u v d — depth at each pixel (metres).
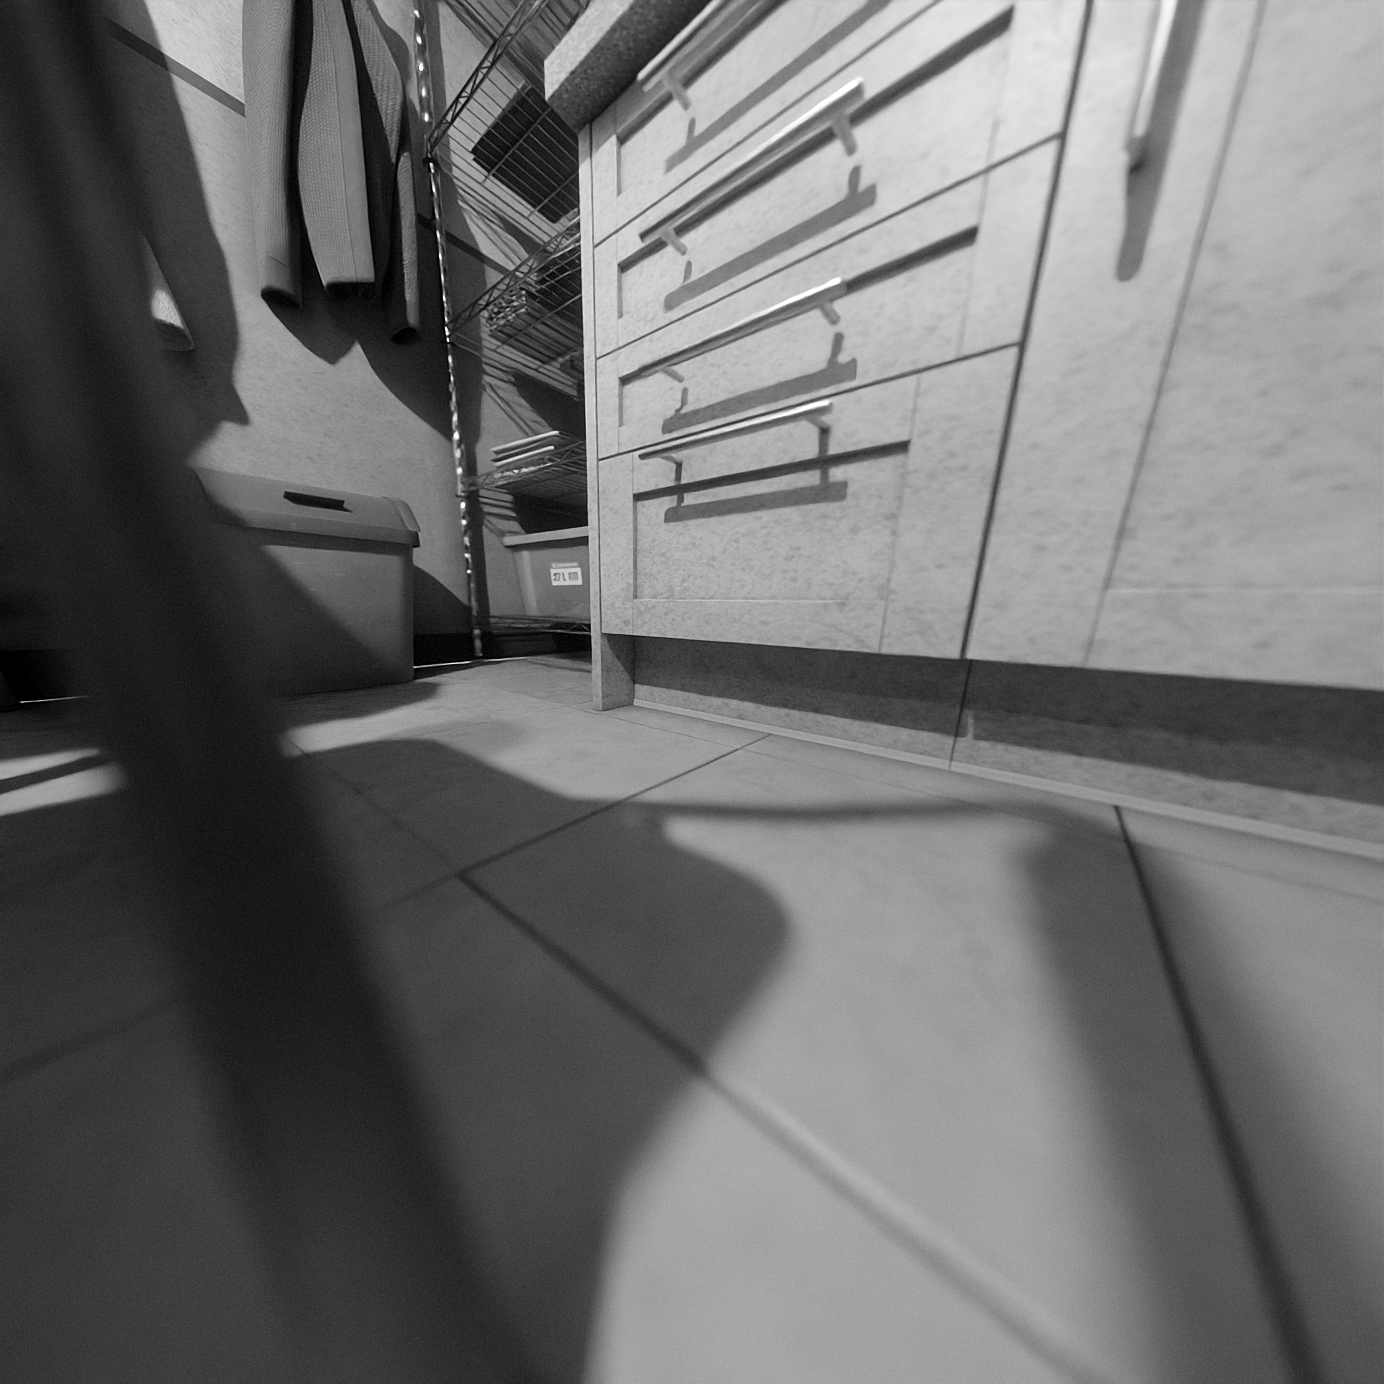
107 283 0.067
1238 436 0.256
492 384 1.073
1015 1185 0.122
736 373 0.434
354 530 0.718
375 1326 0.062
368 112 0.724
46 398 0.060
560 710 0.651
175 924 0.059
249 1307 0.099
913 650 0.376
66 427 0.060
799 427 0.399
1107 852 0.290
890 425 0.355
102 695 0.059
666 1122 0.136
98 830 0.299
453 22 0.890
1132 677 0.343
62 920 0.216
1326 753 0.293
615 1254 0.108
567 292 0.841
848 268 0.353
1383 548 0.234
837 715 0.495
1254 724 0.309
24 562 0.060
